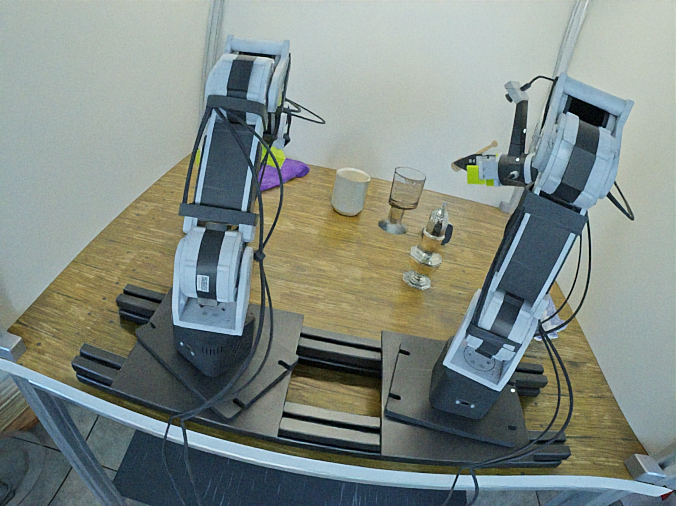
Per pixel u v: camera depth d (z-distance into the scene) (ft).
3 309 1.438
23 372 1.375
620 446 1.531
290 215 2.917
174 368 1.389
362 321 2.088
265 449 1.365
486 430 1.378
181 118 3.198
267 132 1.907
